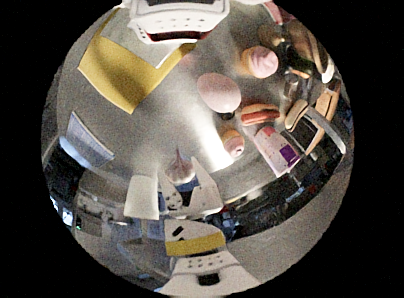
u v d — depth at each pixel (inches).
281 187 96.26
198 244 2.03
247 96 6.76
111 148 7.82
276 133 8.07
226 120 7.88
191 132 8.51
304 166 82.97
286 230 3.98
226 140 8.62
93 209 26.62
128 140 7.69
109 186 40.56
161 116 6.87
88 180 27.92
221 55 4.37
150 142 8.42
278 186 100.59
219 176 58.13
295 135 39.12
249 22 2.12
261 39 2.97
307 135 32.32
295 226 3.30
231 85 4.17
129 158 9.43
